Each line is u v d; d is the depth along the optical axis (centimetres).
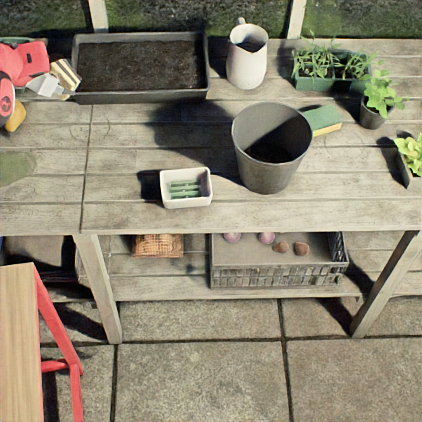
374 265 195.5
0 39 167.4
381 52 178.2
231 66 163.0
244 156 135.5
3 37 167.6
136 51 169.7
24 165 151.0
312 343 211.9
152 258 194.1
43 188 147.5
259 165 134.9
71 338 209.7
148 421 195.4
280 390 202.3
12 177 148.8
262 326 214.5
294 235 200.1
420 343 213.4
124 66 166.1
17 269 137.4
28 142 155.0
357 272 195.2
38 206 144.6
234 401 199.8
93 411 196.4
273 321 215.8
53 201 145.6
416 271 196.2
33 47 123.3
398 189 151.1
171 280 190.0
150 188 148.6
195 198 142.1
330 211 146.8
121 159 153.1
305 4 174.5
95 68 166.0
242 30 162.3
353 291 190.2
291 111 143.6
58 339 172.1
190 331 212.5
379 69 174.2
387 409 200.3
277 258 195.1
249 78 163.7
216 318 215.6
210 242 187.0
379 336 215.3
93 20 176.3
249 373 205.1
